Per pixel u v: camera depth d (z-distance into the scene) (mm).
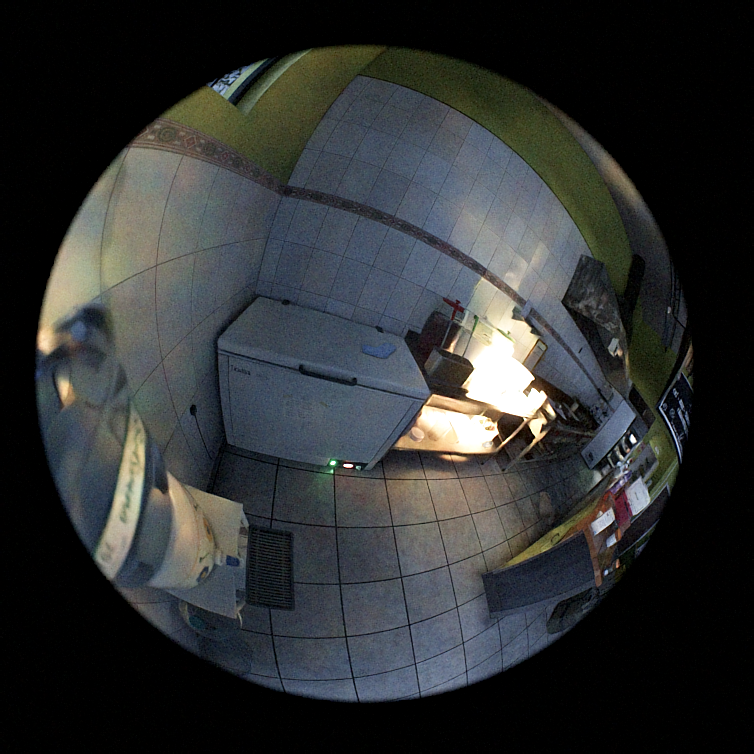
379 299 1448
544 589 399
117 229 107
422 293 1441
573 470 2635
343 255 1242
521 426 1673
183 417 654
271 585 384
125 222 119
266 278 1261
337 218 1086
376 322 1552
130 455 79
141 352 338
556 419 1595
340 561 914
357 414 1116
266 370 901
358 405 1077
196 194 295
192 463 750
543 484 2033
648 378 1486
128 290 225
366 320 1535
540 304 1520
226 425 1098
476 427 2020
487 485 1785
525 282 1391
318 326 1188
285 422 1110
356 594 745
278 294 1343
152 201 160
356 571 882
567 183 667
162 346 442
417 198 1024
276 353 858
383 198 1022
